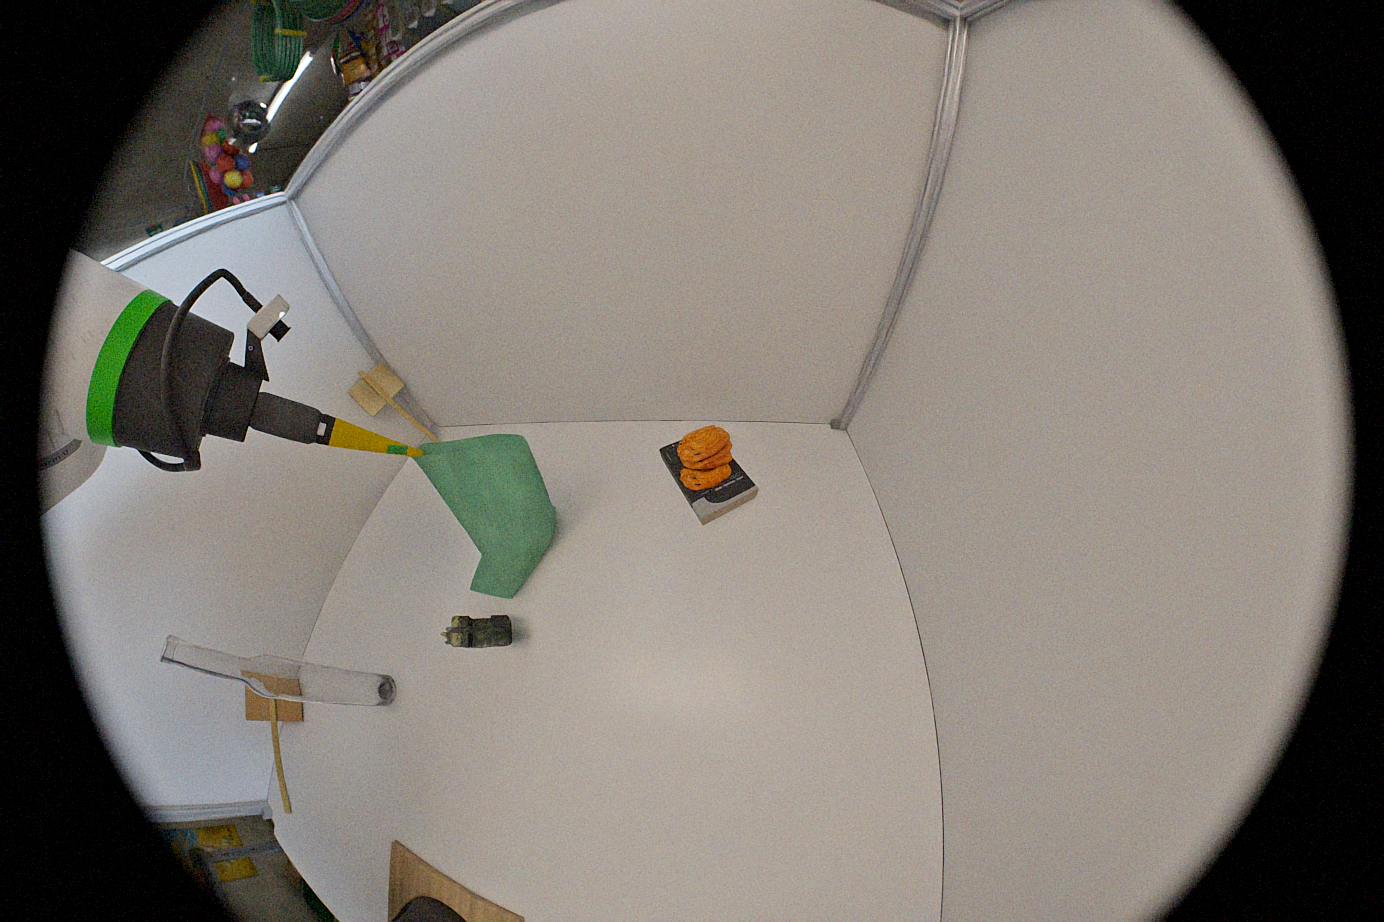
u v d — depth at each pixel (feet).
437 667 0.755
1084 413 0.294
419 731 0.523
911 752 0.528
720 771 0.604
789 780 0.556
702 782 0.577
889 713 0.664
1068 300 0.280
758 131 0.610
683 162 0.726
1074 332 0.287
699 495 1.335
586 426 1.875
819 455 1.622
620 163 0.720
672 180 0.785
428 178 0.575
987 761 0.291
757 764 0.614
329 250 0.598
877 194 0.719
